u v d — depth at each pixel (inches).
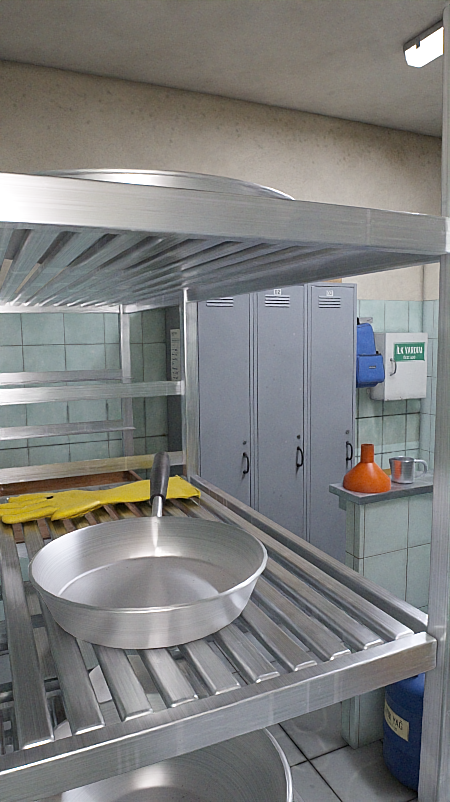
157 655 17.02
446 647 17.46
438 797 18.08
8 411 104.14
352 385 115.93
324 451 114.65
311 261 23.61
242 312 103.81
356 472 77.20
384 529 76.75
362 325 130.86
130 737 13.58
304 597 20.75
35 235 16.07
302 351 110.05
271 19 86.39
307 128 124.24
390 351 132.96
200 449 103.09
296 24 87.88
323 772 74.69
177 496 32.69
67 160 103.96
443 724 17.76
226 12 84.32
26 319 103.83
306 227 14.18
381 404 140.67
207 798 27.92
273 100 117.36
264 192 17.46
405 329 141.50
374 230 15.07
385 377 133.11
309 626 18.63
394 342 133.19
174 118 111.55
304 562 23.96
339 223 14.58
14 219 11.33
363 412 138.57
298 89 112.04
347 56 98.41
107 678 16.00
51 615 19.55
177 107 111.57
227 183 16.40
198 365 101.33
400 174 136.16
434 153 139.96
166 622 16.73
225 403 104.24
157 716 14.26
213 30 89.47
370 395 138.56
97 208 12.00
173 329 110.03
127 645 17.10
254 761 27.61
